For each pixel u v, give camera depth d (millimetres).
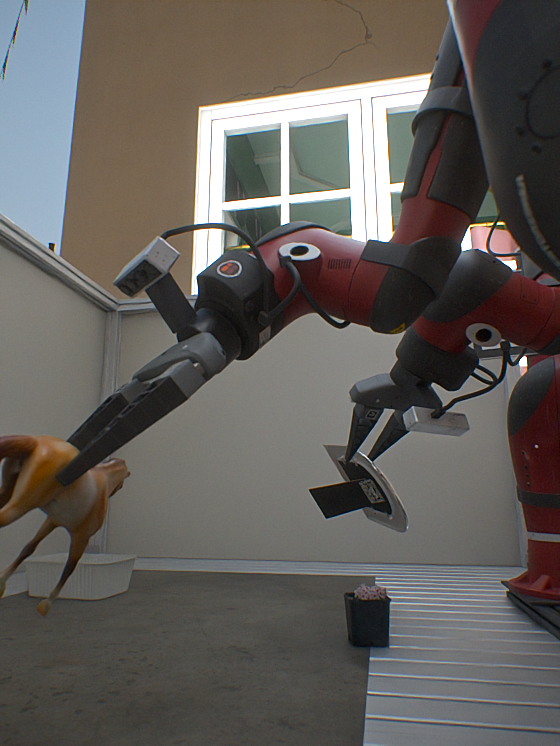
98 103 2208
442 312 685
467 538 1486
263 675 572
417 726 449
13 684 545
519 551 1454
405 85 1964
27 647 676
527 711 481
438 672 585
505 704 504
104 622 807
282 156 2016
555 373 823
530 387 849
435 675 576
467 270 661
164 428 1726
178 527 1645
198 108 2102
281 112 2052
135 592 1053
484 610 898
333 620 821
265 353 1719
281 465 1628
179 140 2085
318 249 538
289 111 2046
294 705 491
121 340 1827
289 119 2038
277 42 2097
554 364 832
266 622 808
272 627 778
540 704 499
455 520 1502
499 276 659
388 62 1977
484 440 1535
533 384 845
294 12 2114
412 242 495
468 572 1333
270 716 467
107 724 450
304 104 2032
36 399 1422
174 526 1648
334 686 540
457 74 482
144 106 2157
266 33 2118
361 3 2060
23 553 450
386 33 2007
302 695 516
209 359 438
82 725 448
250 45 2120
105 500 483
